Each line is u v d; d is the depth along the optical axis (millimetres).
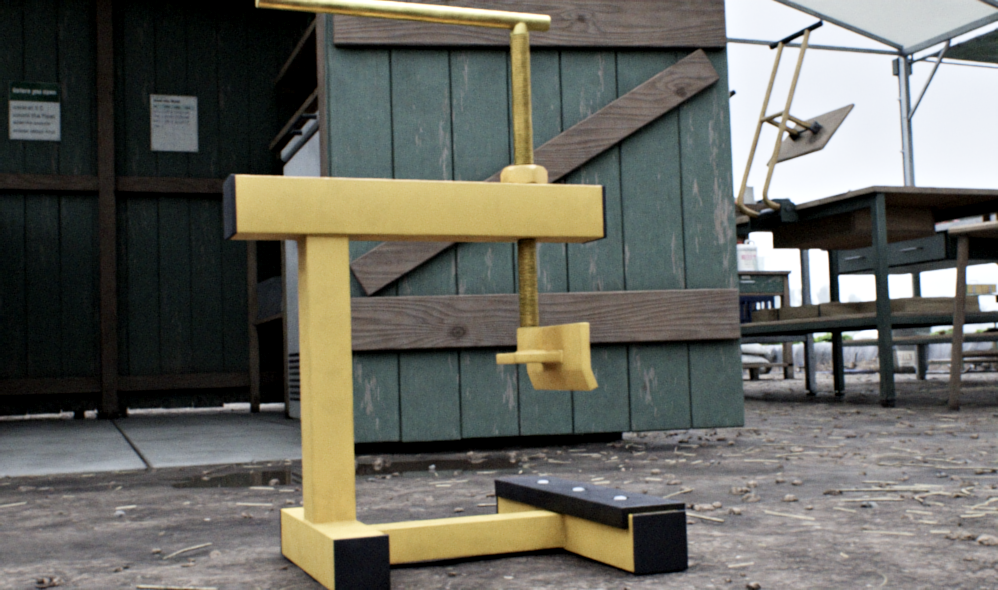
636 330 2410
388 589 919
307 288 1011
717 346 2456
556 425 2396
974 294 8663
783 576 932
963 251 3396
